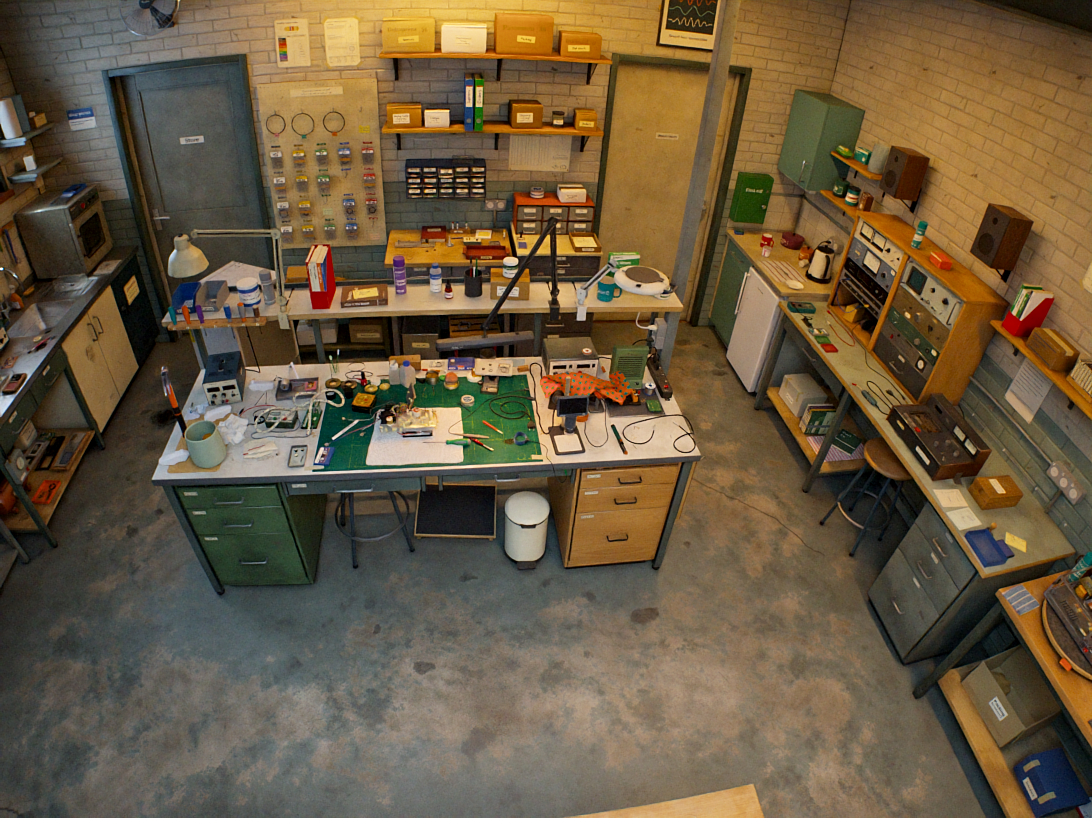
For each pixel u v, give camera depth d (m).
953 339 2.765
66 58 3.046
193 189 3.869
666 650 2.821
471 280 2.648
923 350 2.977
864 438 3.879
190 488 2.369
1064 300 2.343
